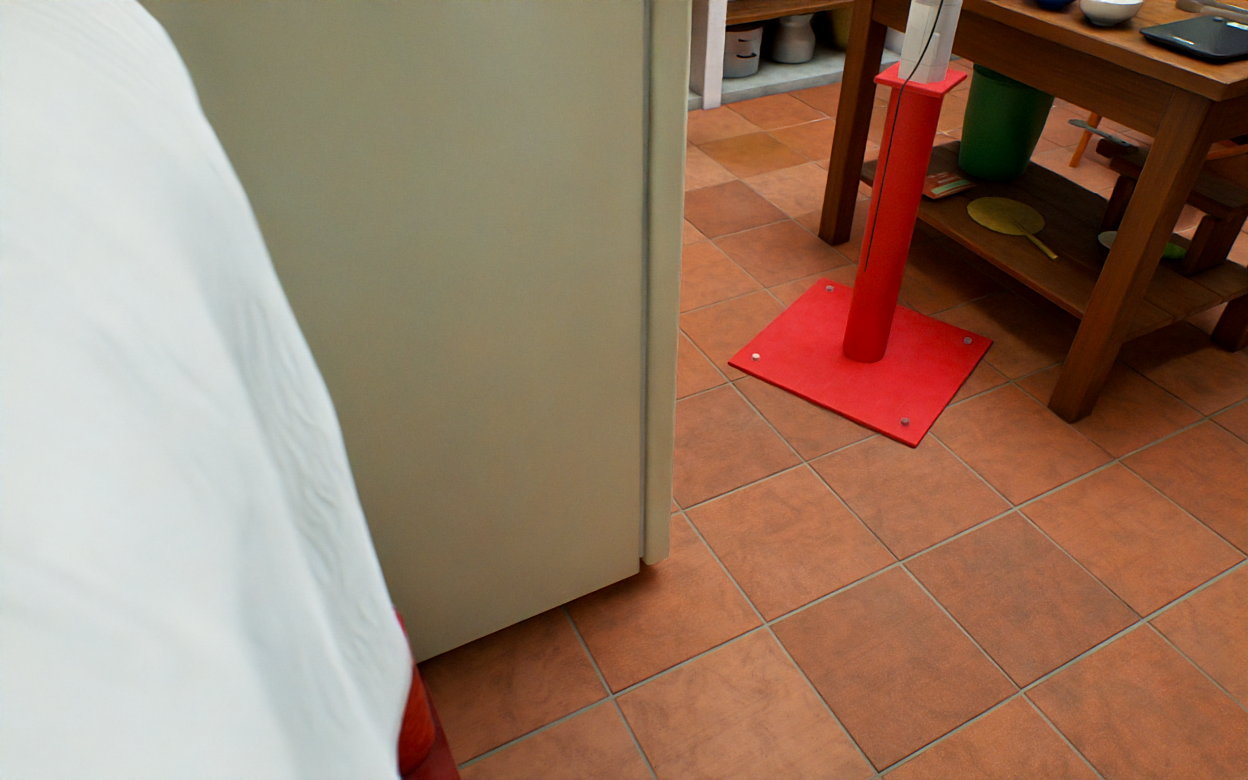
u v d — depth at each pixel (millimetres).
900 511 1724
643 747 1333
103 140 249
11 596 112
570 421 1245
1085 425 1935
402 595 1288
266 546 251
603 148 1010
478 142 932
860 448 1868
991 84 2254
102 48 287
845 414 1940
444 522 1241
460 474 1202
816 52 3783
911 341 2157
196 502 192
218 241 311
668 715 1375
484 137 932
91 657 118
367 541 460
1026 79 1782
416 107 878
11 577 114
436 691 1403
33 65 244
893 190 1800
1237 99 1511
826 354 2111
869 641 1486
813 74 3562
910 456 1849
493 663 1445
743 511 1721
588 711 1378
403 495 1174
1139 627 1513
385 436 1101
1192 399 2009
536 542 1365
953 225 2204
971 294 2353
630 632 1496
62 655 114
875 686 1418
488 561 1336
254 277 340
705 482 1783
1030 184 2396
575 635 1489
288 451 373
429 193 939
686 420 1935
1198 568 1617
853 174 2414
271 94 806
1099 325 1786
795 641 1486
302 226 893
